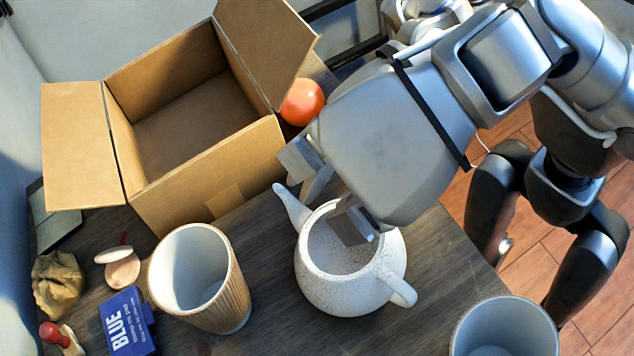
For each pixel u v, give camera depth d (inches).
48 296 21.93
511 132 67.32
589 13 10.39
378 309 20.73
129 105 29.11
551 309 33.03
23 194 30.38
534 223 58.45
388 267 18.96
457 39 10.16
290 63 21.63
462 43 10.10
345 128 10.78
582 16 10.18
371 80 10.67
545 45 9.62
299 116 25.96
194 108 30.14
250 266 23.09
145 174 27.56
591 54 10.34
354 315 19.52
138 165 26.70
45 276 21.84
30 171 33.44
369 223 12.23
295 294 21.84
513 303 15.73
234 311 19.52
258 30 23.96
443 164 10.65
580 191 26.81
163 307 17.68
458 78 9.91
